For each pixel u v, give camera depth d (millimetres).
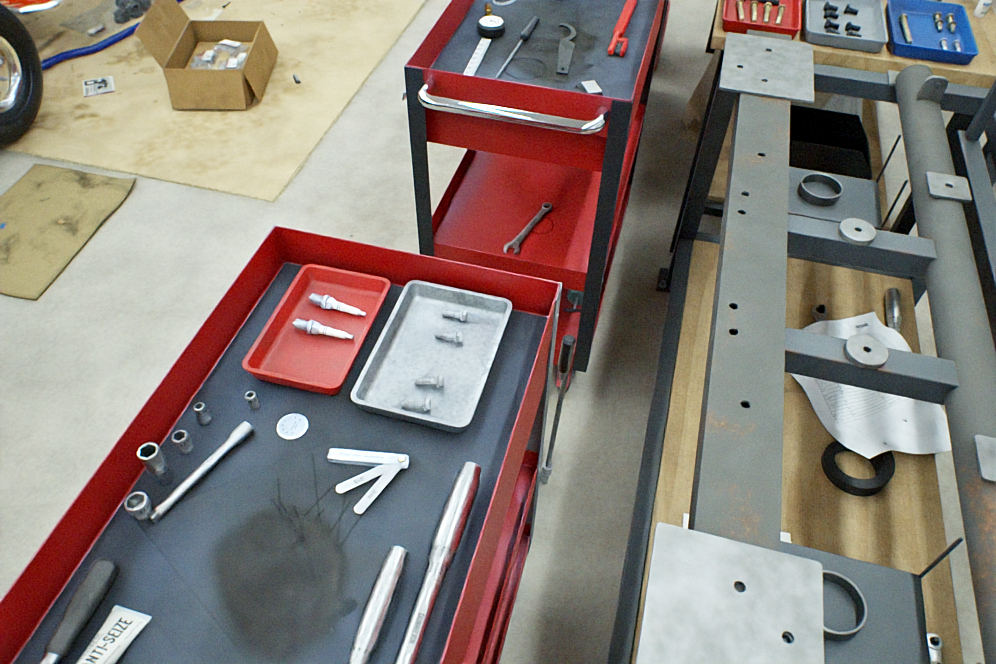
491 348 1008
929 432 1667
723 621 800
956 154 1526
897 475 1610
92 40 3218
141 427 863
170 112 2860
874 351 1079
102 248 2354
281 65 3107
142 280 2263
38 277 2249
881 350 1080
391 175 2631
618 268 2335
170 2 2936
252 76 2860
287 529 832
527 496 1327
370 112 2895
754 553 852
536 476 1327
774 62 1596
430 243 1698
